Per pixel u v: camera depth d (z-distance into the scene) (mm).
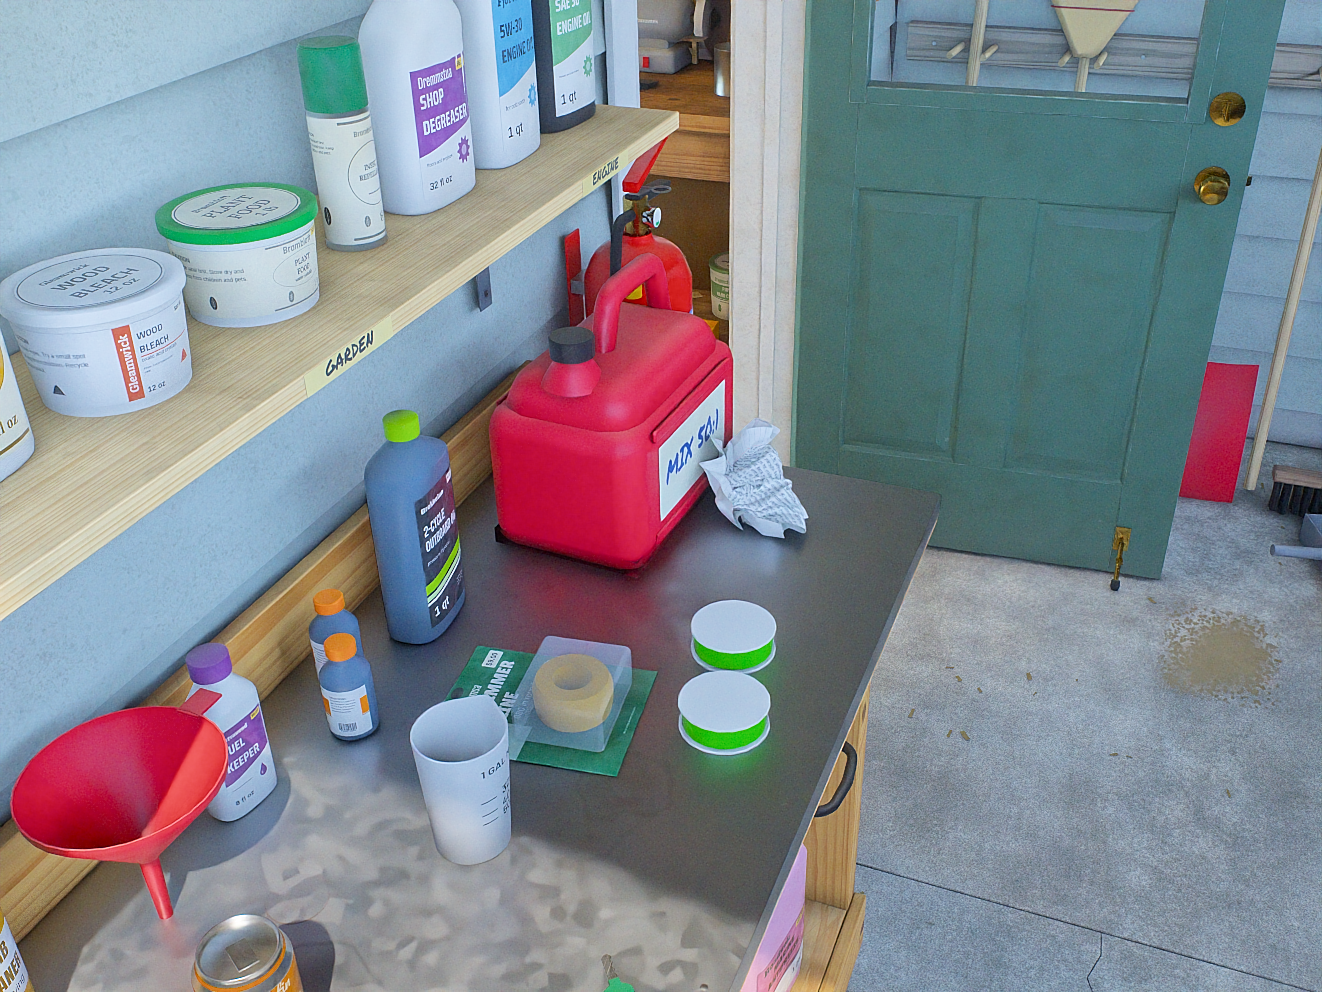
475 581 1428
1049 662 2704
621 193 1862
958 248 2685
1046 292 2676
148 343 839
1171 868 2226
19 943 1019
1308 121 3080
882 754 2478
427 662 1308
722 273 3606
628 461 1350
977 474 2931
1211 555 3027
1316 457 3403
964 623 2823
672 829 1109
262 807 1140
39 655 1024
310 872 1075
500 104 1250
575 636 1341
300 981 892
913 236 2698
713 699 1207
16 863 1000
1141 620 2821
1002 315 2727
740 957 995
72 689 1057
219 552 1201
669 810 1128
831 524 1513
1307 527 3032
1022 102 2496
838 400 2939
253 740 1115
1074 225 2591
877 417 2934
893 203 2679
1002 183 2589
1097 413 2776
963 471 2938
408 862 1083
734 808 1129
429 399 1499
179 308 862
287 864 1083
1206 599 2882
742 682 1227
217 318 964
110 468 789
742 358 3027
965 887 2199
